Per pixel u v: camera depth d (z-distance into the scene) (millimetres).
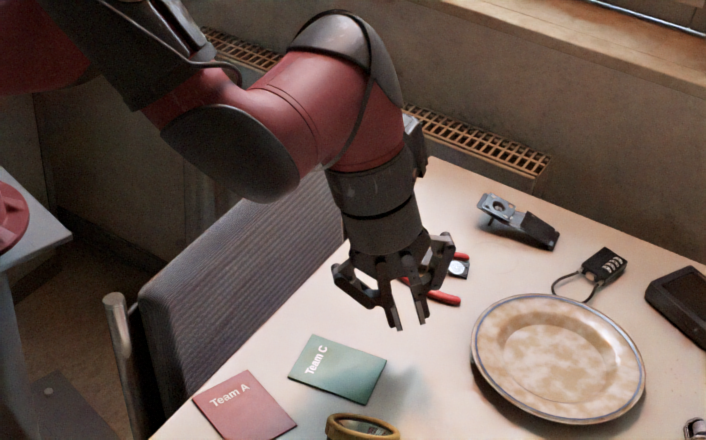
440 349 987
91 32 641
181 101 651
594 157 1332
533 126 1362
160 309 890
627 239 1171
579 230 1178
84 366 1881
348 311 1023
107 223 2124
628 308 1065
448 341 998
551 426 913
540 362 977
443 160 1362
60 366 1876
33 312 1992
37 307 2006
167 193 1938
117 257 2150
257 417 889
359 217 830
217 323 984
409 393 933
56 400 1789
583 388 951
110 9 624
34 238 1225
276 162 673
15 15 960
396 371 956
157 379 954
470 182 1245
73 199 2151
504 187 1242
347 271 894
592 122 1304
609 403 923
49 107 2012
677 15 1278
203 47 656
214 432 874
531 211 1203
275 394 918
